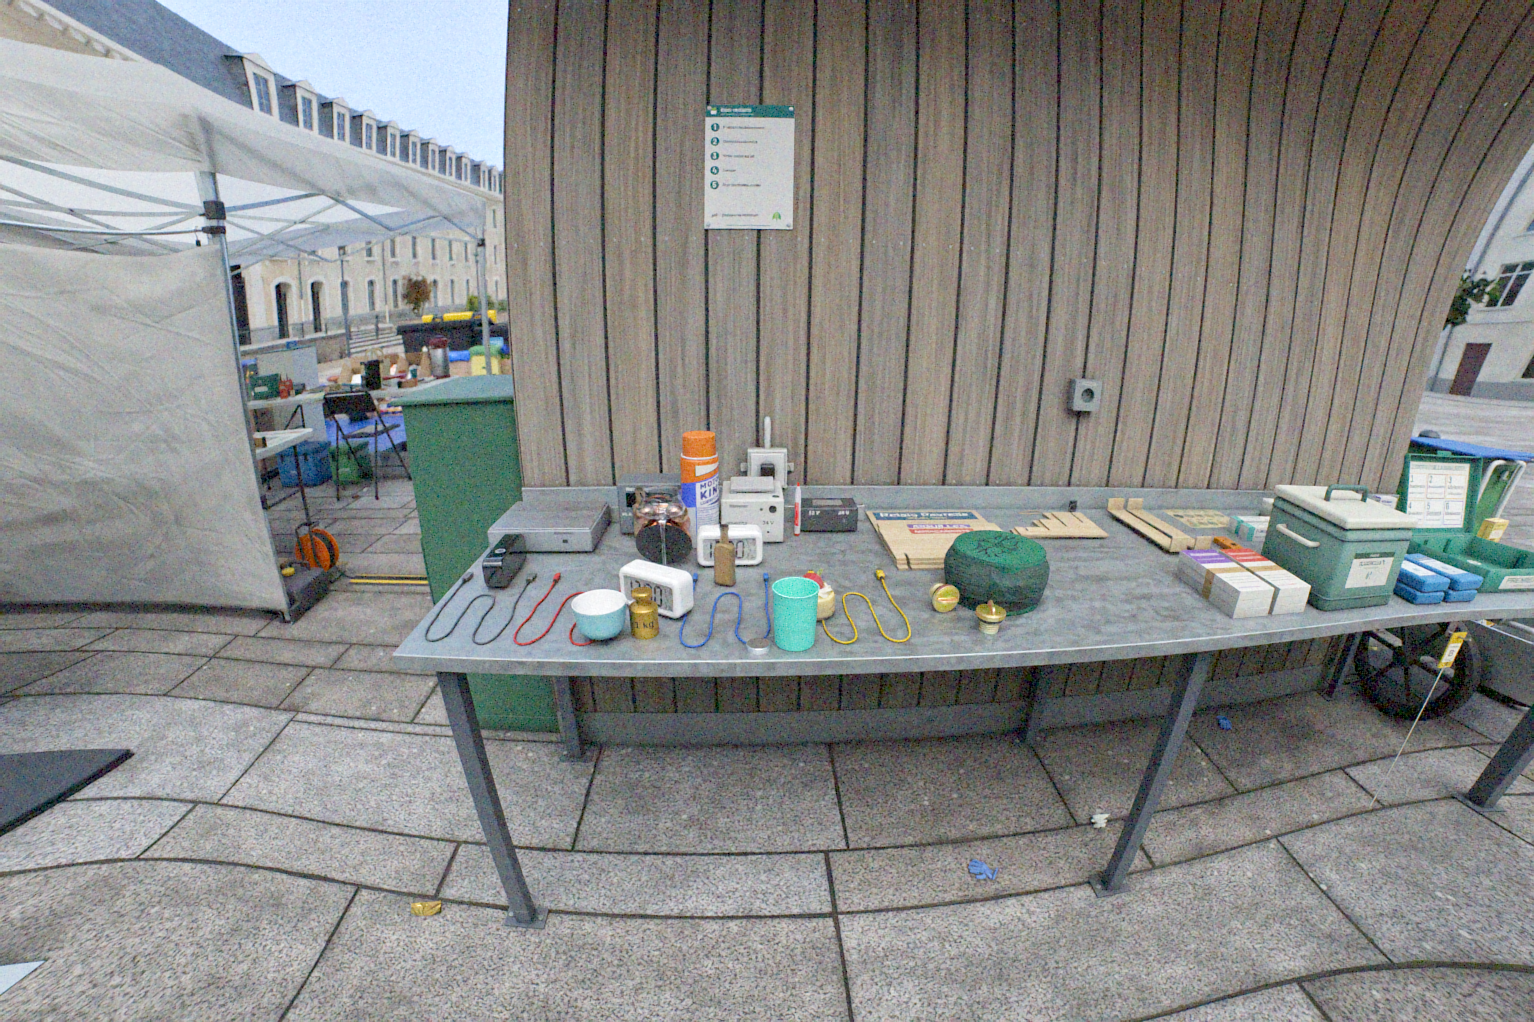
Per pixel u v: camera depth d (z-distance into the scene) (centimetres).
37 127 171.3
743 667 98.2
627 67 127.7
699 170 137.8
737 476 164.4
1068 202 144.3
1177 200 144.6
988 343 156.2
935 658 99.9
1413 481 136.4
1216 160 140.4
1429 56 132.1
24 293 186.9
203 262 187.8
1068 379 160.5
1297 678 205.8
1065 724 201.2
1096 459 168.8
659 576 107.9
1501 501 227.1
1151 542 147.8
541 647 99.1
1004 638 104.7
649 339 150.9
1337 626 105.9
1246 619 109.0
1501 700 192.4
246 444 214.9
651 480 144.7
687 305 148.7
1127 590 122.1
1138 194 144.3
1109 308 154.3
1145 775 126.4
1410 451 251.9
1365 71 132.2
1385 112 136.1
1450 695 165.4
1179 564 127.6
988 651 100.8
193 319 194.5
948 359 157.1
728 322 150.8
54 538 221.2
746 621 109.6
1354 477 177.0
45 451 207.3
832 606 110.3
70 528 220.0
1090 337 156.8
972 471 167.9
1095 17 126.8
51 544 222.1
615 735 190.7
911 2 125.3
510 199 136.4
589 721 188.3
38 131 171.6
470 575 121.8
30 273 184.2
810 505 149.6
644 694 185.7
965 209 144.3
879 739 197.2
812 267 147.5
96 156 174.1
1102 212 145.4
